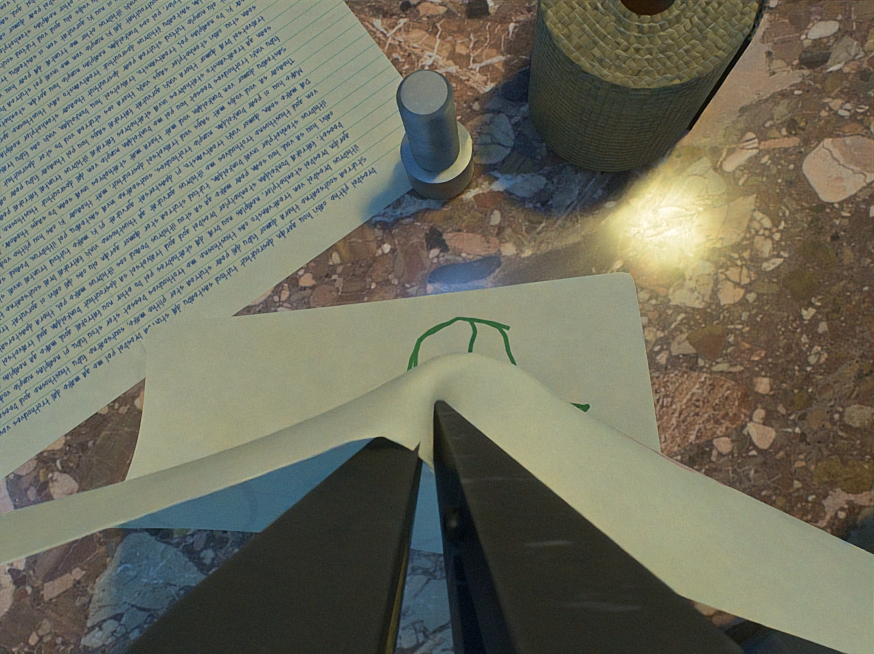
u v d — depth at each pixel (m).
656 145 0.248
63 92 0.300
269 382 0.269
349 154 0.281
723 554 0.115
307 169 0.282
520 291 0.264
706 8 0.203
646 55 0.203
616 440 0.127
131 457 0.271
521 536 0.064
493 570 0.059
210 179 0.286
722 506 0.129
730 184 0.263
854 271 0.253
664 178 0.266
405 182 0.277
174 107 0.293
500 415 0.116
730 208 0.262
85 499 0.093
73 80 0.300
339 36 0.290
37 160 0.296
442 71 0.283
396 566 0.063
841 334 0.250
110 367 0.277
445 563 0.090
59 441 0.275
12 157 0.297
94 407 0.276
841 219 0.257
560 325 0.260
